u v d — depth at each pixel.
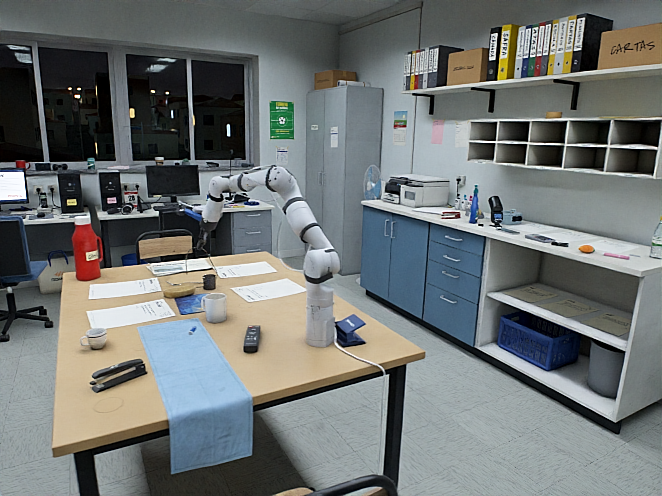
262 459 2.094
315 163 5.148
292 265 5.240
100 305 1.871
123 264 4.341
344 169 4.614
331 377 1.369
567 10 2.869
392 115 4.569
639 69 2.284
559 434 2.314
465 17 3.614
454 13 3.711
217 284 2.171
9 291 3.331
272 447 2.178
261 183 1.751
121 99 4.533
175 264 2.450
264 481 1.959
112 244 4.497
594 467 2.076
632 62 2.323
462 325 3.143
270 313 1.836
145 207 4.189
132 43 4.343
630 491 1.929
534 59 2.801
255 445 2.188
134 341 1.558
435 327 3.498
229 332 1.651
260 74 4.942
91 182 4.370
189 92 4.837
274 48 4.954
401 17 4.298
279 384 1.314
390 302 3.992
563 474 2.031
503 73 3.025
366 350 1.538
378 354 1.511
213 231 4.972
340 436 2.271
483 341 3.061
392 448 1.639
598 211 2.829
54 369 2.824
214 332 1.647
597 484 1.971
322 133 4.937
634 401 2.324
